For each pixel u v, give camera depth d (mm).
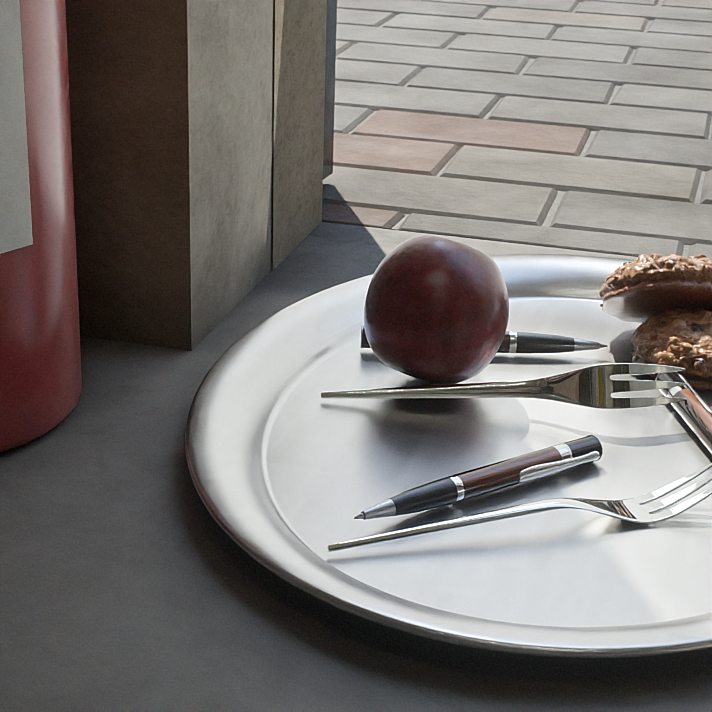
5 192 650
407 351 746
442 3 1911
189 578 602
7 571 602
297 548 597
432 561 618
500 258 927
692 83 1506
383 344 754
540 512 640
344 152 1218
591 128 1328
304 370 796
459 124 1318
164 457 700
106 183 797
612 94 1466
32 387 694
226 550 623
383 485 680
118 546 623
